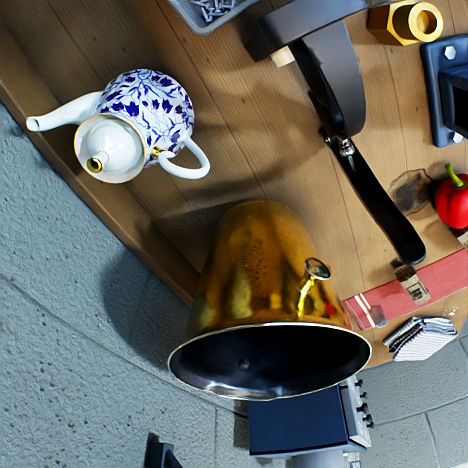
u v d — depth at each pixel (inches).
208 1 8.48
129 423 9.72
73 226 11.19
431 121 11.85
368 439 21.54
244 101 11.64
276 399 17.27
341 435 13.65
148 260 14.72
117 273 12.97
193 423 13.46
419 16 6.62
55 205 10.50
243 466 15.73
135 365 11.77
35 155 9.98
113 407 9.42
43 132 9.70
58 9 7.96
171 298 16.59
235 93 11.38
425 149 12.98
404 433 26.70
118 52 9.78
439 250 18.40
